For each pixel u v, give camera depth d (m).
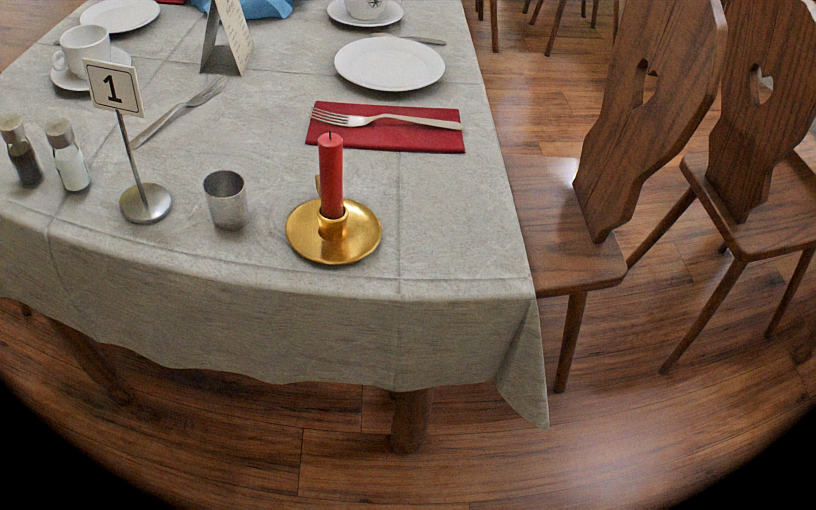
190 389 0.803
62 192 0.449
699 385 0.843
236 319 0.418
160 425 0.681
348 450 0.733
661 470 0.625
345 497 0.612
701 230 1.403
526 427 0.805
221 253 0.431
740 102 0.885
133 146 0.553
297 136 0.630
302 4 1.027
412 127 0.662
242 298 0.408
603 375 0.930
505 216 0.524
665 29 0.774
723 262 1.252
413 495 0.631
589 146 0.962
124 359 0.821
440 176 0.583
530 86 2.280
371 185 0.559
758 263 1.219
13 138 0.413
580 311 0.819
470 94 0.762
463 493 0.638
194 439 0.675
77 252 0.394
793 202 0.885
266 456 0.681
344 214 0.483
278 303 0.410
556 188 0.984
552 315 1.132
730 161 0.906
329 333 0.428
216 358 0.450
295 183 0.547
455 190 0.561
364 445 0.751
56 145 0.427
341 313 0.416
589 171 0.933
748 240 0.798
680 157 1.794
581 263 0.788
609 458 0.692
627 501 0.563
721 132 0.953
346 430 0.784
